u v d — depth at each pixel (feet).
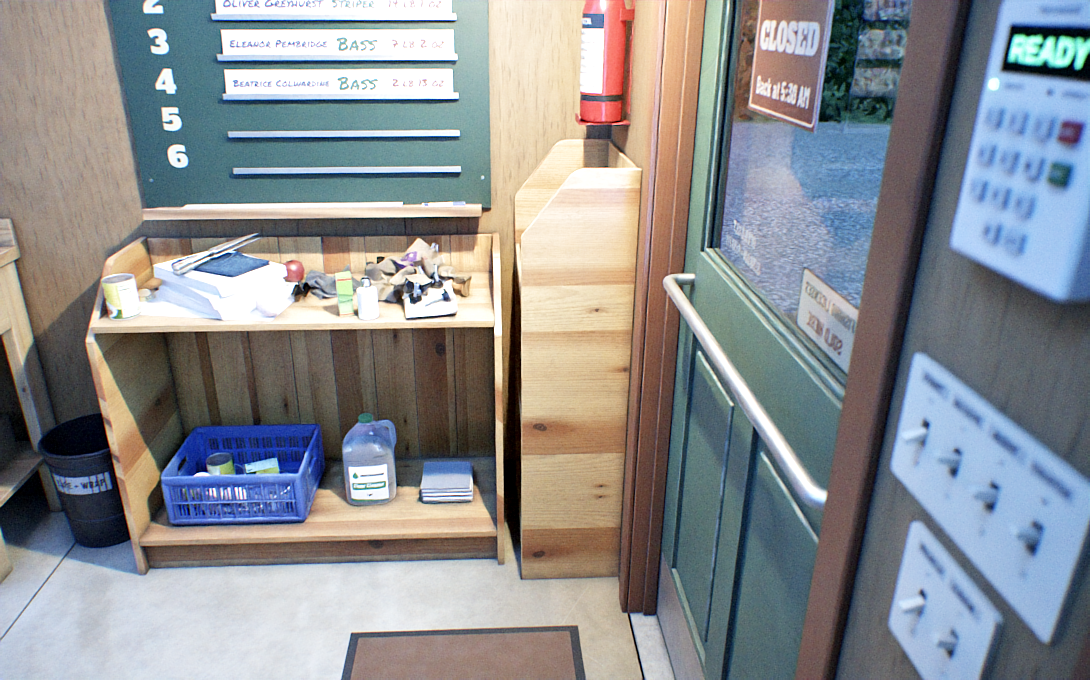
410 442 8.497
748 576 4.401
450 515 7.614
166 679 6.236
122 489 7.018
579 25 7.002
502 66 7.105
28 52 6.881
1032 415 1.689
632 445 6.285
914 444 2.130
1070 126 1.434
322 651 6.510
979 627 1.857
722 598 4.861
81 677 6.254
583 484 6.955
